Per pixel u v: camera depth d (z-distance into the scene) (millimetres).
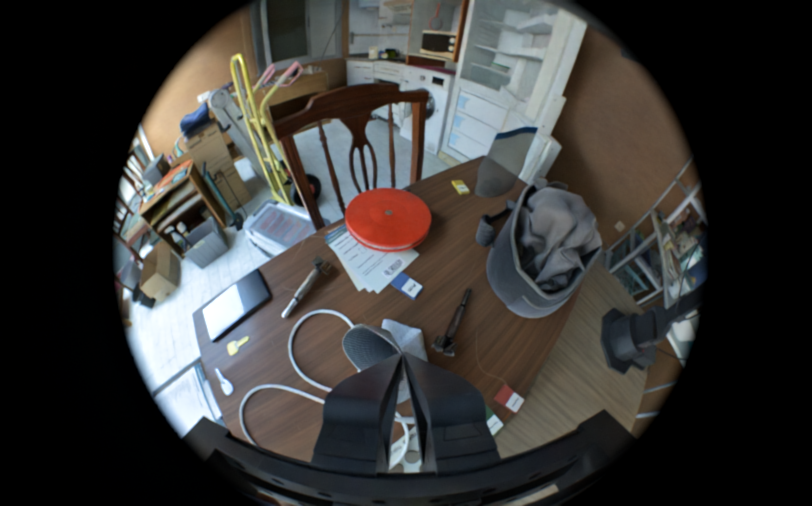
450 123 1613
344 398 54
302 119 369
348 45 1893
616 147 990
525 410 294
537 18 385
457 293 335
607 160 1115
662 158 669
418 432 70
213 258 1050
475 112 1379
